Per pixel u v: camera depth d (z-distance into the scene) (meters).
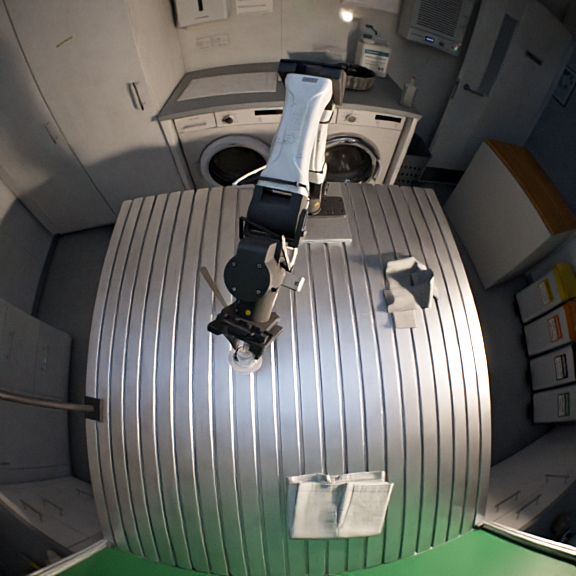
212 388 0.556
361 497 0.434
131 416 0.507
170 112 1.007
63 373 1.240
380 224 0.719
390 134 1.245
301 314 0.615
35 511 0.366
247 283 0.312
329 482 0.450
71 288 1.616
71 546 0.319
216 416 0.520
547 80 0.739
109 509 0.388
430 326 0.600
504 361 1.399
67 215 1.544
